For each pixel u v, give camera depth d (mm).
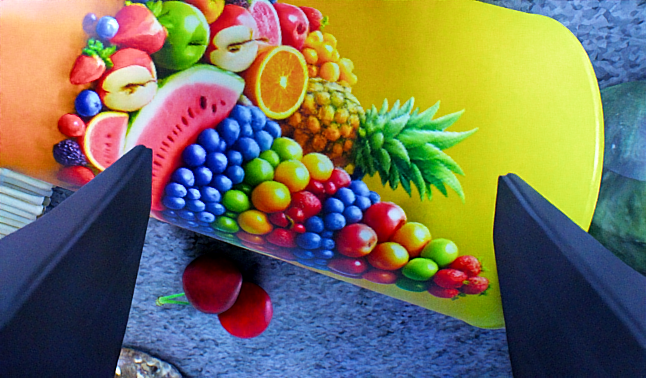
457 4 150
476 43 138
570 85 135
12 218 240
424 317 295
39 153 130
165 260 272
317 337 309
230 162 126
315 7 135
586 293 73
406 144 126
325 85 126
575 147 129
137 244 102
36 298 67
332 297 287
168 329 308
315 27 131
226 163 126
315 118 125
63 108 124
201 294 251
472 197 126
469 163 126
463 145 127
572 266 76
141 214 104
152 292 288
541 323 84
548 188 127
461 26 141
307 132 125
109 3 126
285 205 129
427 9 143
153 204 135
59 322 73
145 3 127
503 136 128
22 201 234
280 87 125
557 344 79
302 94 126
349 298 287
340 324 301
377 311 293
